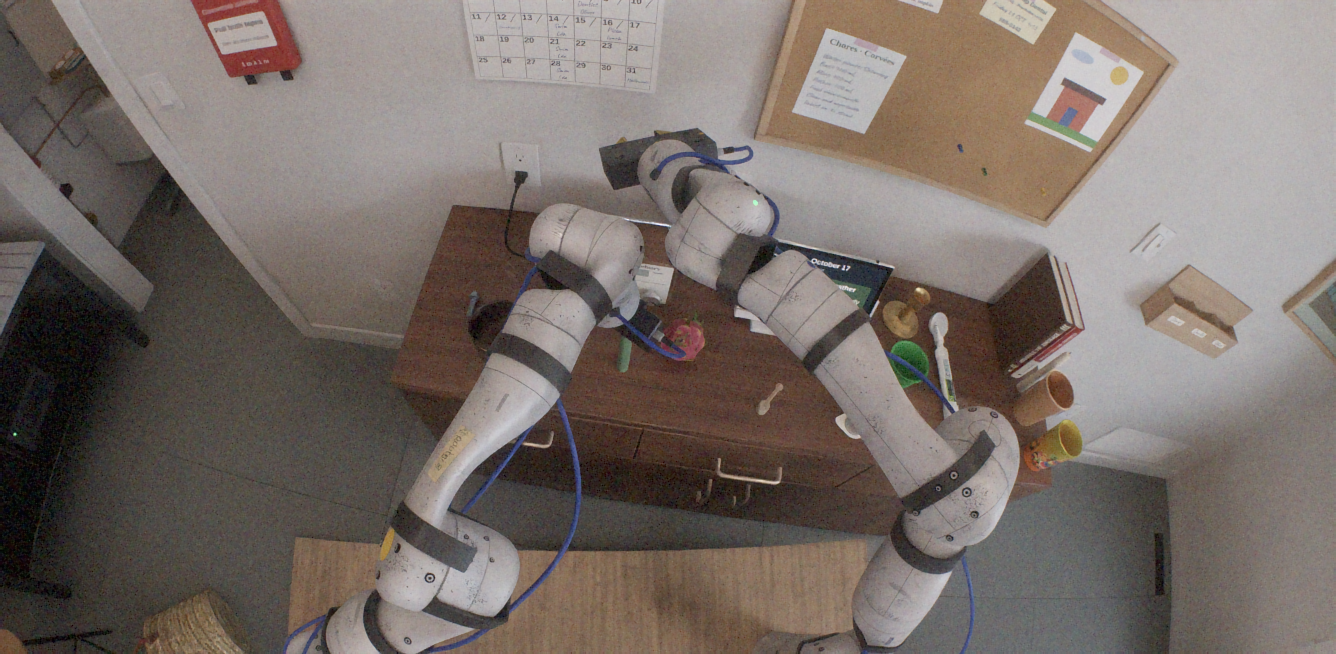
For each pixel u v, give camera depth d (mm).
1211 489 1298
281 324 2013
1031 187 717
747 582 991
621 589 995
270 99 903
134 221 2316
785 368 997
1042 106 566
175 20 693
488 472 1556
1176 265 690
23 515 1469
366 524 1715
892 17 551
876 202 904
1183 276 695
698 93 789
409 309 1674
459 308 1059
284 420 1858
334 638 535
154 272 2163
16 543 1423
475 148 996
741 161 550
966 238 907
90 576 1616
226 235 1374
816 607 965
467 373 1006
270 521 1718
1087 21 400
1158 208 607
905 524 494
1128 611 1432
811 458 973
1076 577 1526
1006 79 559
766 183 940
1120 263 777
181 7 667
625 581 1000
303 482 1771
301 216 1281
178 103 897
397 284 1541
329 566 1015
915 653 1494
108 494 1749
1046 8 422
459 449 430
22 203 1266
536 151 974
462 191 1123
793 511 1375
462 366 1011
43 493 1506
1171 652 1291
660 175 543
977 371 986
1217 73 306
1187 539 1402
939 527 382
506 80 830
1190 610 1260
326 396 1890
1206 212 535
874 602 509
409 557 401
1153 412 1217
